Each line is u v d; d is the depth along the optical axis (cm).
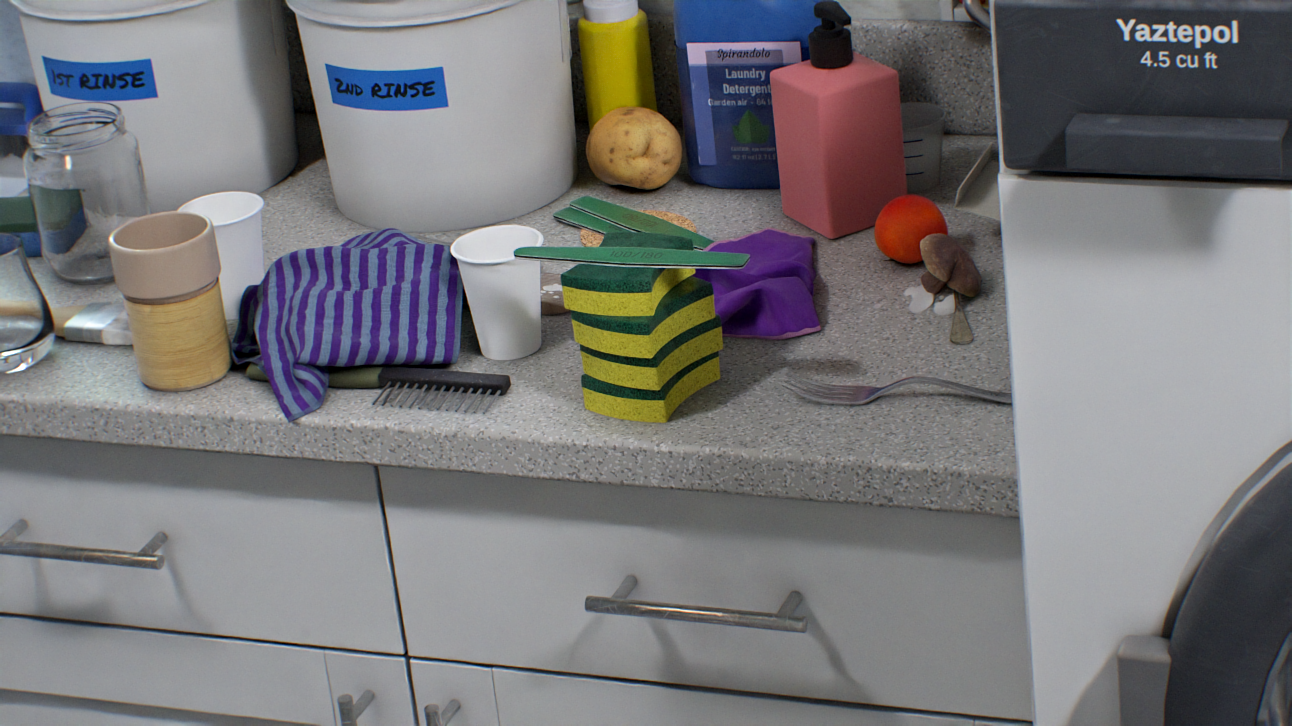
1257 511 176.3
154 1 257.2
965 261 231.9
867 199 245.5
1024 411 182.5
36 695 252.0
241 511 234.7
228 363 233.8
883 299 233.8
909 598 216.0
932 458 208.7
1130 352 178.3
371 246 238.7
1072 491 183.6
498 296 228.1
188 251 227.5
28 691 252.1
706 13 250.8
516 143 254.5
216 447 229.6
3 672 251.1
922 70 262.0
